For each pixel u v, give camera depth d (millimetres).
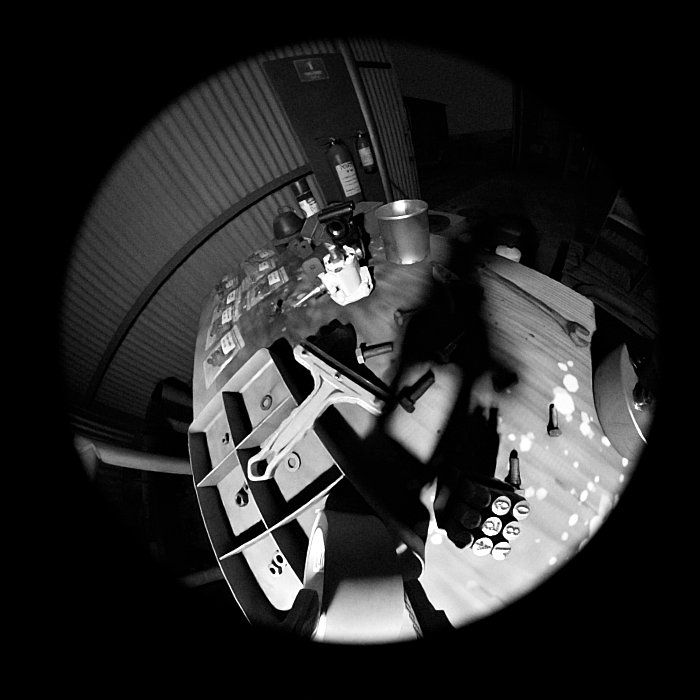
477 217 1281
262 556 115
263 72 370
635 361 65
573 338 144
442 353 191
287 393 242
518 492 92
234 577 83
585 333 139
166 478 925
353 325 278
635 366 65
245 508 157
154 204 550
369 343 250
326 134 840
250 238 1122
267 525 118
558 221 1372
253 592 78
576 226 1225
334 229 294
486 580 60
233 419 219
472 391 172
